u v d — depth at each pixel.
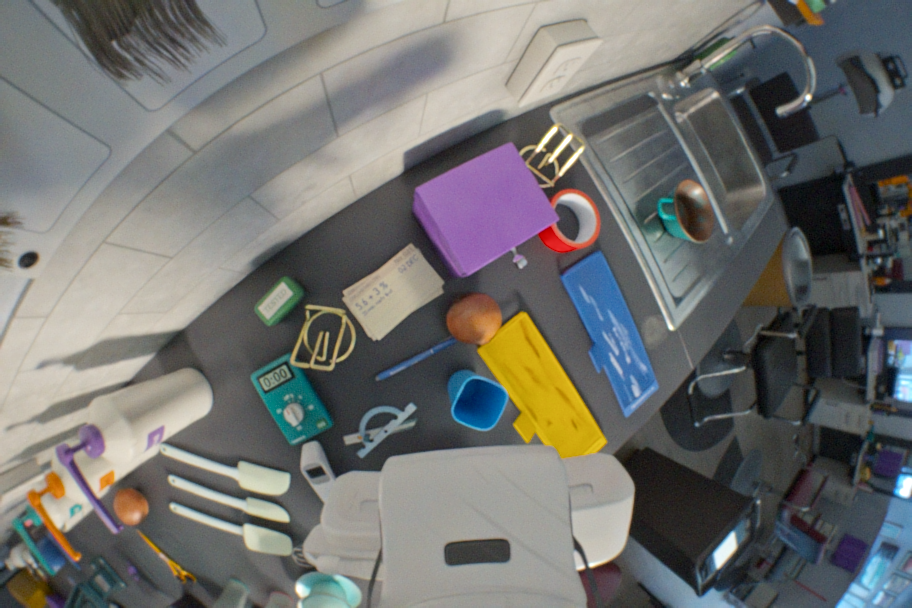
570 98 0.549
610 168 0.565
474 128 0.478
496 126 0.518
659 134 0.594
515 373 0.506
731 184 0.796
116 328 0.245
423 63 0.238
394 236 0.485
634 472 1.431
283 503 0.442
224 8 0.082
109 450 0.197
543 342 0.514
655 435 1.660
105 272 0.171
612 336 0.541
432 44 0.217
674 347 0.587
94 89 0.062
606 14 0.276
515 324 0.519
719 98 0.661
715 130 0.740
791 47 1.053
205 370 0.423
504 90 0.388
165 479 0.394
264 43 0.118
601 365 0.526
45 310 0.123
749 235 0.650
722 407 1.785
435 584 0.085
